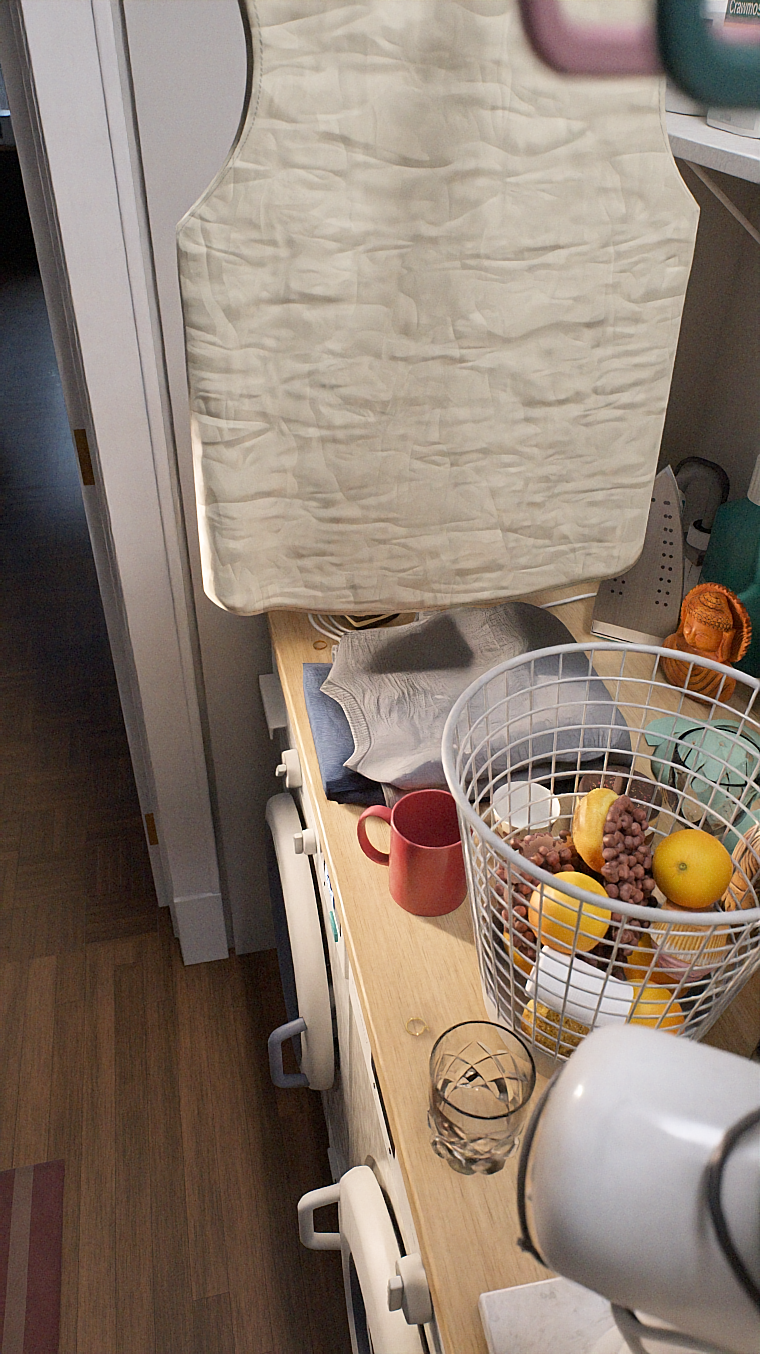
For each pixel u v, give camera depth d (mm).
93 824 2265
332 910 1096
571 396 875
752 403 1332
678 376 1410
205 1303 1457
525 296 809
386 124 710
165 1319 1439
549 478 921
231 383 799
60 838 2227
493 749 1002
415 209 749
